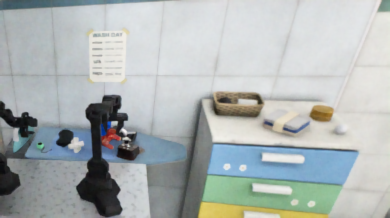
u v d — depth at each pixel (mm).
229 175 1678
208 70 1869
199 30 1775
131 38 1890
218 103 1725
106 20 1876
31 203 1660
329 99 1781
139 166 1820
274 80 1804
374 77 1680
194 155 2083
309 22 1626
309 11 1603
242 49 1767
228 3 1675
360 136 1843
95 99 2149
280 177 1609
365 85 1709
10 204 1669
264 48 1737
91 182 1618
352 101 1763
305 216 1683
